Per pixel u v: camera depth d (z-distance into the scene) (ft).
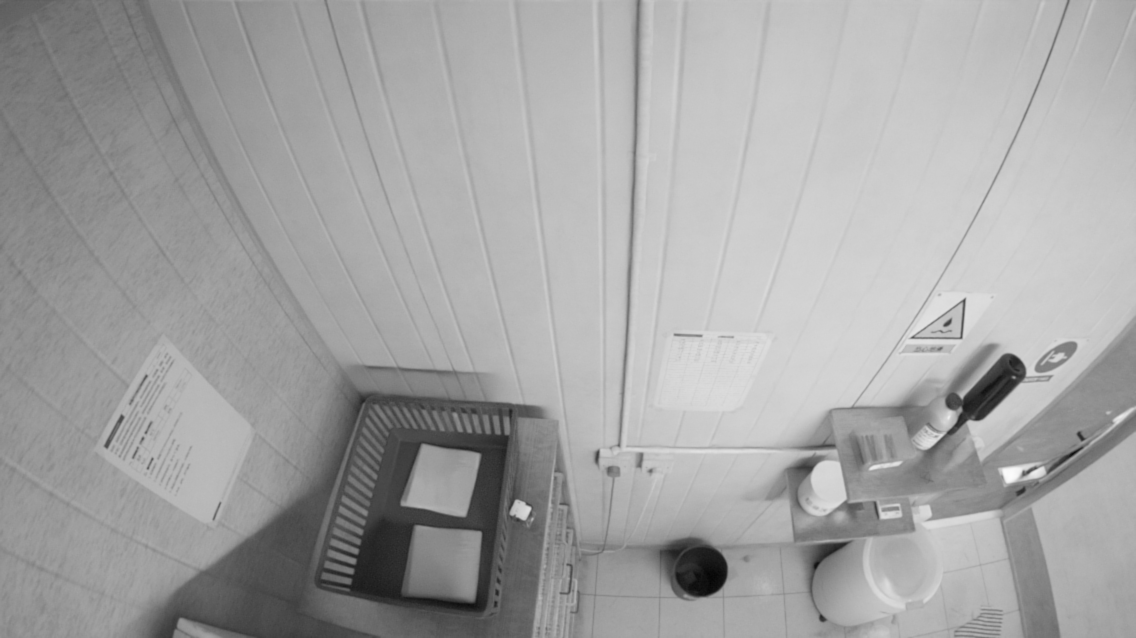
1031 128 1.568
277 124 2.003
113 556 1.405
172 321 1.945
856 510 3.881
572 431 3.986
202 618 1.868
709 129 1.897
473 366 3.379
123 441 1.585
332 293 2.919
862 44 1.513
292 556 2.809
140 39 1.510
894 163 1.870
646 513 5.538
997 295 2.370
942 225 2.071
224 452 2.280
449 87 1.854
